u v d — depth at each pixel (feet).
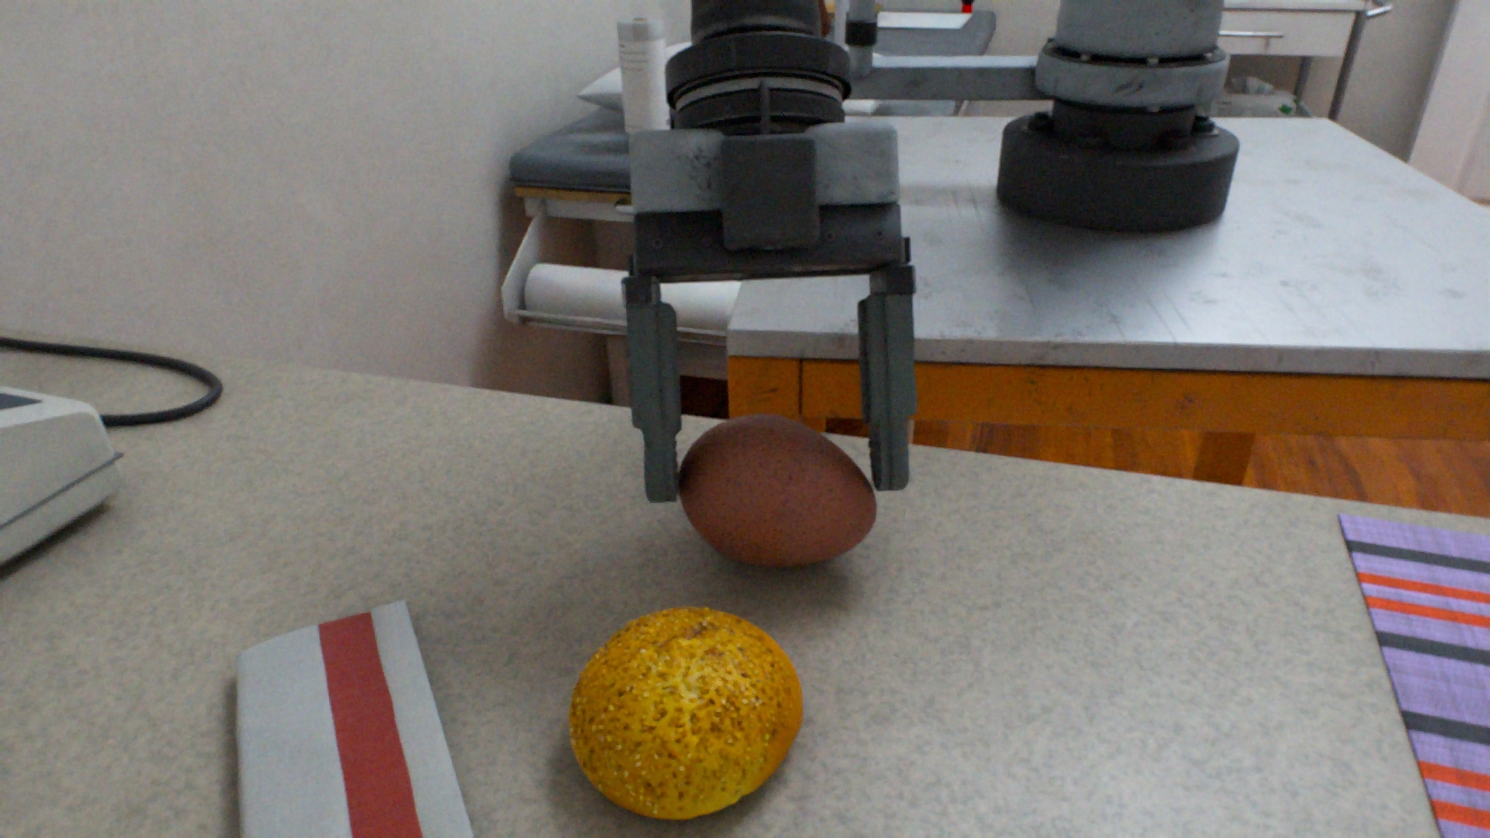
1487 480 6.342
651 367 1.145
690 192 1.105
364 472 1.481
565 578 1.251
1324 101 9.066
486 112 4.956
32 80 2.707
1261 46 7.643
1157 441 6.845
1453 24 7.834
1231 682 1.071
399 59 4.236
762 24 1.103
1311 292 1.767
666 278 1.200
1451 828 0.901
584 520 1.361
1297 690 1.059
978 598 1.201
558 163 4.968
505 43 5.050
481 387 5.242
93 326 2.979
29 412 1.267
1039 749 0.997
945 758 0.989
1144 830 0.912
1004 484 1.418
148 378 1.773
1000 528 1.325
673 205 1.106
